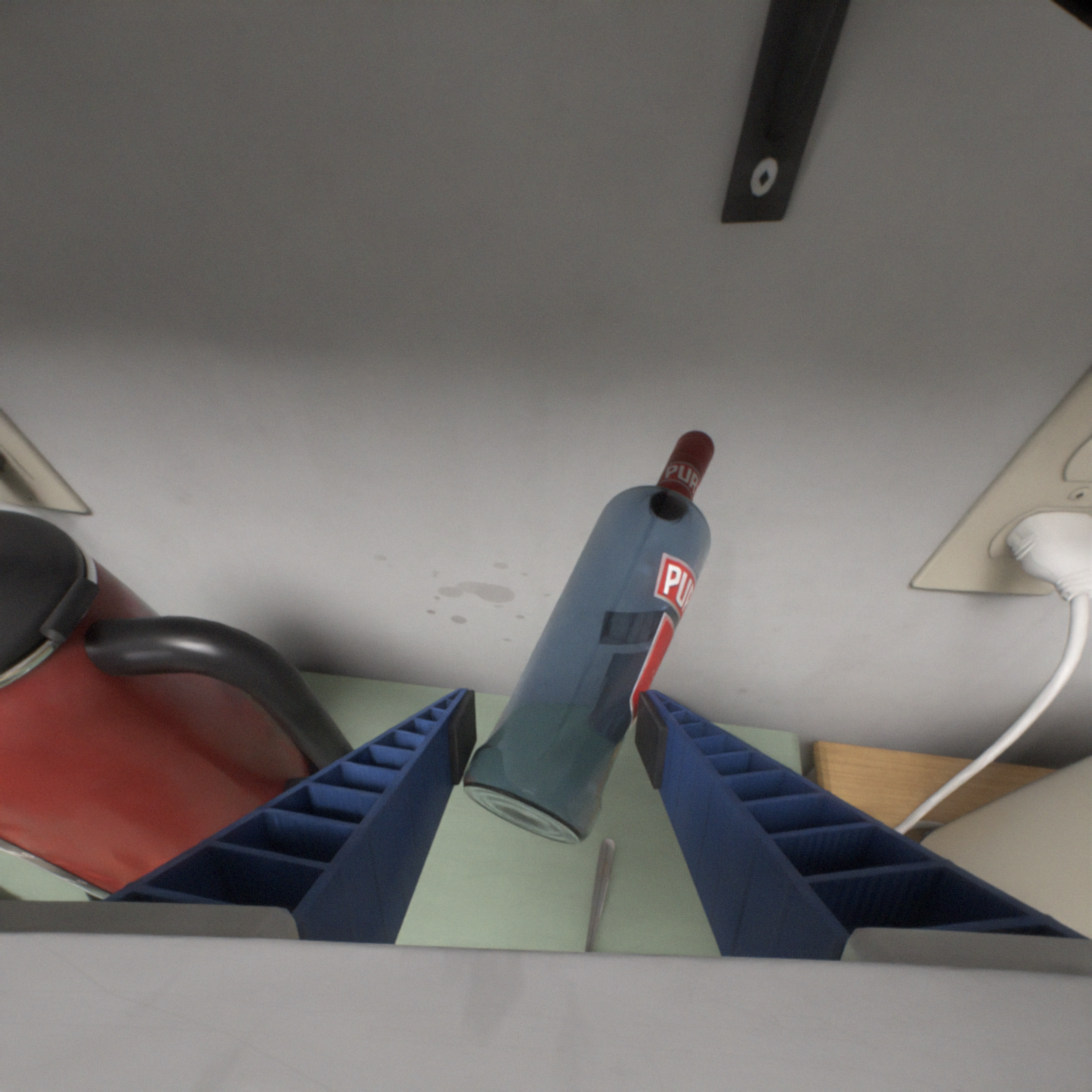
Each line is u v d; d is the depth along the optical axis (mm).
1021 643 321
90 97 199
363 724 427
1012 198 178
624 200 191
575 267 207
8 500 370
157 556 396
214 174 208
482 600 373
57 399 302
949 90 164
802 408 234
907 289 198
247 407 281
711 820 84
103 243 235
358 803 79
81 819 231
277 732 335
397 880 81
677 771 107
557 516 303
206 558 387
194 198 215
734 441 250
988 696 363
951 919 58
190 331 255
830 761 392
